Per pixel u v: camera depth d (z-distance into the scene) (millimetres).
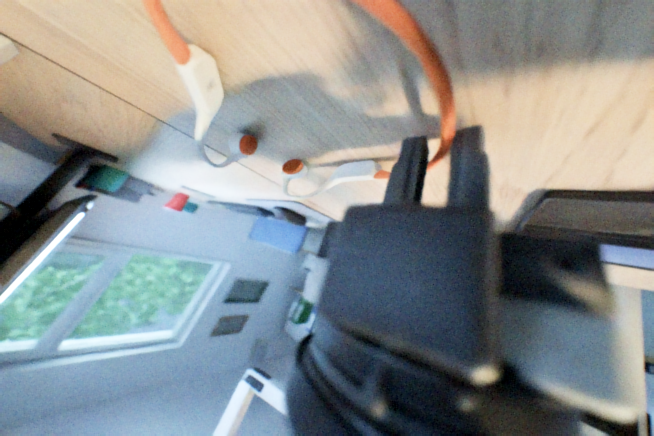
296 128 133
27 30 114
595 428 235
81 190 1093
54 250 1093
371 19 62
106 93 162
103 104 186
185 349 1586
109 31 97
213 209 1598
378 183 182
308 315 2108
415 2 56
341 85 89
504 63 64
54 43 119
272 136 153
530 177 114
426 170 99
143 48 102
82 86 162
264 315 2103
